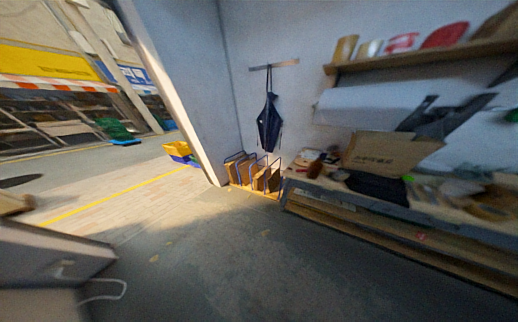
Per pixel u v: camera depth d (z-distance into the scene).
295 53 0.907
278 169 1.667
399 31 0.654
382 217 0.913
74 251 0.763
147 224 1.266
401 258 0.940
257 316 0.699
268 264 0.925
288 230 1.170
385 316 0.688
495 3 0.511
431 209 0.563
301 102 1.104
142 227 1.236
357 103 0.704
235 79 1.255
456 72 0.653
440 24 0.591
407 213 0.655
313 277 0.850
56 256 0.706
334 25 0.741
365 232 1.029
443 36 0.525
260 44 0.971
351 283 0.817
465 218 0.517
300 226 1.205
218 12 0.957
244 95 1.324
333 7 0.702
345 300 0.747
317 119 0.916
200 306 0.739
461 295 0.755
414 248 0.909
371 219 0.899
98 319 0.702
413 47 0.665
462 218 0.521
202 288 0.812
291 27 0.831
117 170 2.385
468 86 0.663
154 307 0.739
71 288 0.781
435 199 0.599
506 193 0.517
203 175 2.137
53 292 0.700
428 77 0.704
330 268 0.894
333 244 1.045
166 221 1.294
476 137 0.763
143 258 0.981
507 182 0.557
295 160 1.043
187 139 1.332
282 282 0.830
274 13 0.826
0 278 0.583
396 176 0.804
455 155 0.859
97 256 0.866
